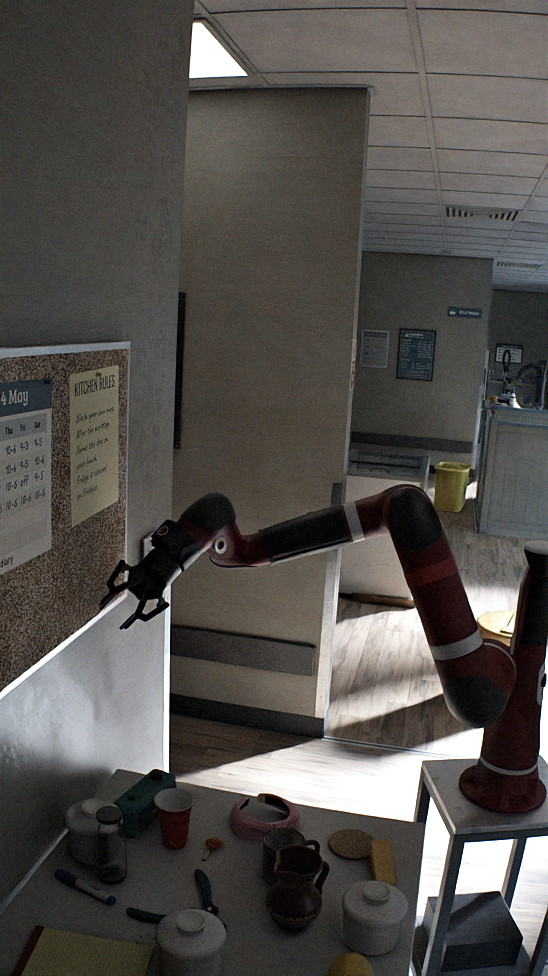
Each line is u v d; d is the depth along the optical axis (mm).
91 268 1421
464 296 9241
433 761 1874
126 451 1631
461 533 6932
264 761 3152
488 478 6860
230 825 1579
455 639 1489
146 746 1977
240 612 3331
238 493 3226
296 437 3122
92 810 1428
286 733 3389
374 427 9821
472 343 9331
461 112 3030
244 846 1511
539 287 13520
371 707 3663
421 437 9700
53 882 1352
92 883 1362
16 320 1191
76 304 1381
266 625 3315
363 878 1425
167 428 1915
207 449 3220
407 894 1379
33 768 1376
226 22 2189
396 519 1519
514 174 4166
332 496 3134
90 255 1410
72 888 1342
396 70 2566
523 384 14963
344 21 2133
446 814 1666
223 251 3040
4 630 1208
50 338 1304
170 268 1815
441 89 2741
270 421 3134
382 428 9799
